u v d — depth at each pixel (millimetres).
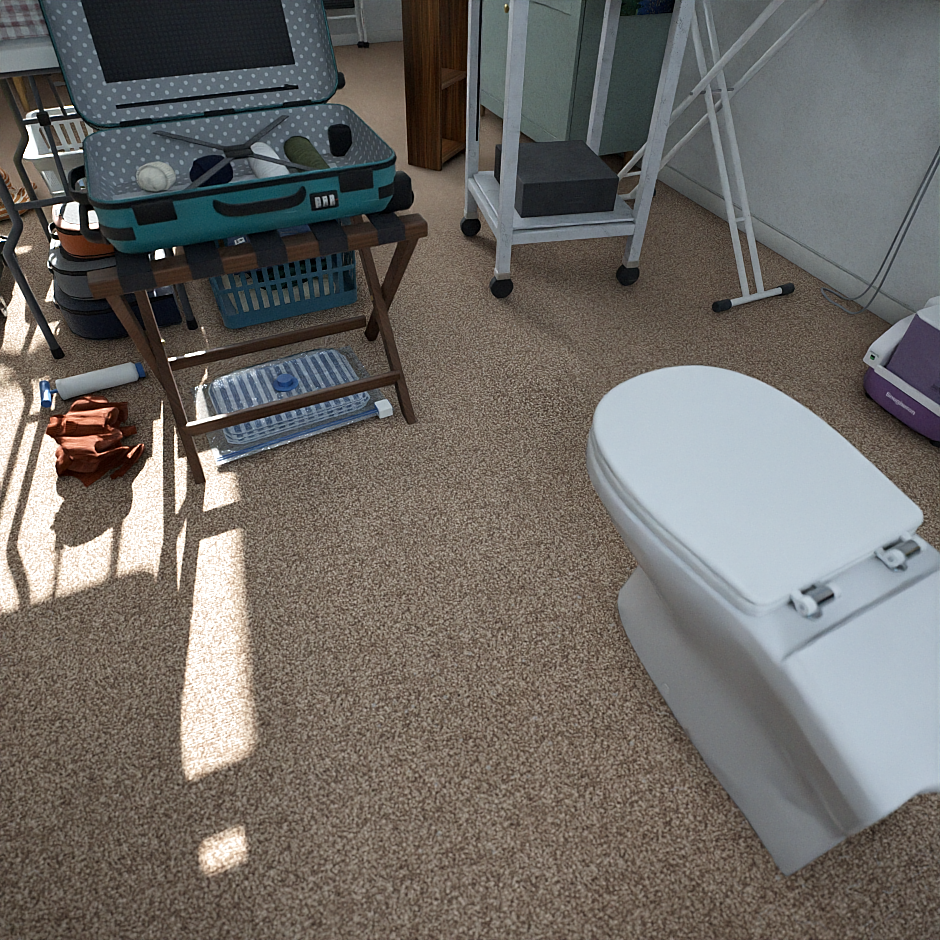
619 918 870
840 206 1998
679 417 960
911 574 811
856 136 1886
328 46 1361
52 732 1025
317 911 867
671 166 2607
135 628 1161
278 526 1336
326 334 1687
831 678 696
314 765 1003
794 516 828
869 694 682
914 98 1710
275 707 1066
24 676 1090
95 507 1358
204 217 1082
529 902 881
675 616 952
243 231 1133
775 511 833
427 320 1891
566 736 1045
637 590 1126
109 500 1373
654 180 1817
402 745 1028
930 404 1499
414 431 1551
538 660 1139
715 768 996
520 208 1873
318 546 1302
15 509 1348
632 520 873
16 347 1751
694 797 983
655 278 2102
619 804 974
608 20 1880
